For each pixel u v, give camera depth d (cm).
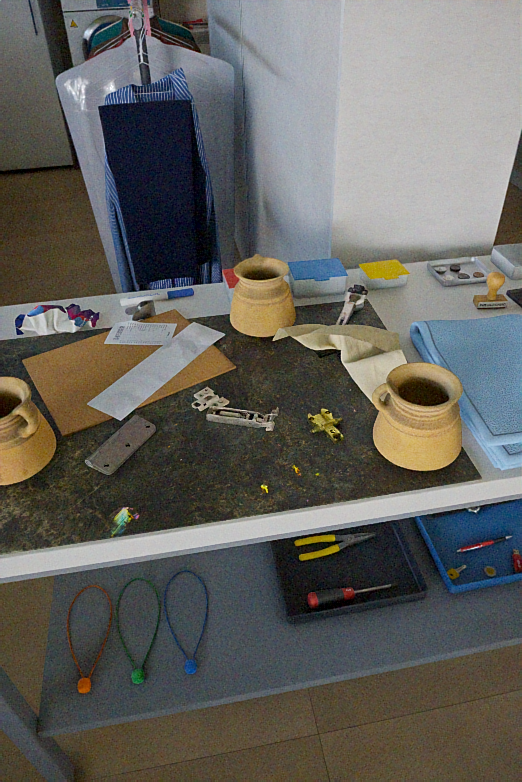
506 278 110.5
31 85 397.5
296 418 79.3
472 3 93.8
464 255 125.3
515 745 121.0
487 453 73.0
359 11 91.8
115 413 80.3
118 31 242.6
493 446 72.1
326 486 69.4
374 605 113.9
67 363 90.1
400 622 113.0
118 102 166.1
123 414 80.1
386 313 101.1
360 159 107.6
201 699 102.2
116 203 177.8
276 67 147.7
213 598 118.1
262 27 158.7
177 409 81.3
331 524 69.3
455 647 108.6
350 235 117.3
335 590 115.7
